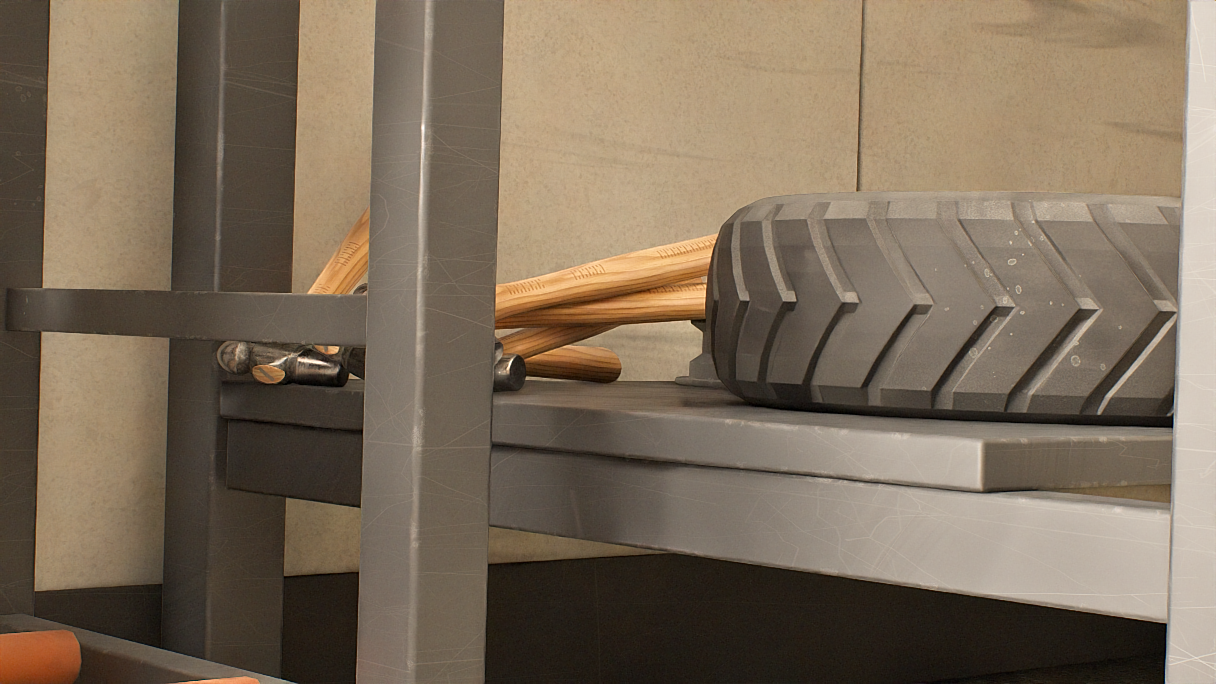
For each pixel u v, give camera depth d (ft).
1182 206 2.257
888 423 2.773
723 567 4.723
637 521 2.899
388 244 2.682
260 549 3.695
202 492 3.648
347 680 4.113
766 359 3.075
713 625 4.710
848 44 4.941
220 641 3.651
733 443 2.750
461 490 2.679
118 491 3.814
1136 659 5.623
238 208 3.649
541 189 4.391
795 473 2.676
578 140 4.449
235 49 3.636
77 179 3.747
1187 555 2.246
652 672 4.602
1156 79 5.673
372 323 2.705
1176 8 5.719
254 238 3.670
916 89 5.090
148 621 3.843
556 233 4.419
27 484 3.565
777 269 3.047
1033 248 2.846
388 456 2.676
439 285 2.649
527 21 4.356
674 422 2.830
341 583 4.098
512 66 4.336
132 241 3.817
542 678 4.413
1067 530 2.389
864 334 2.925
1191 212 2.248
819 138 4.891
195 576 3.661
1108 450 2.604
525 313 3.600
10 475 3.546
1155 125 5.676
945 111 5.156
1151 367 2.849
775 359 3.045
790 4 4.821
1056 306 2.835
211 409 3.634
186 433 3.688
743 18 4.732
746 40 4.739
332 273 3.718
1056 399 2.861
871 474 2.580
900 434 2.551
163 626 3.735
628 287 3.690
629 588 4.554
